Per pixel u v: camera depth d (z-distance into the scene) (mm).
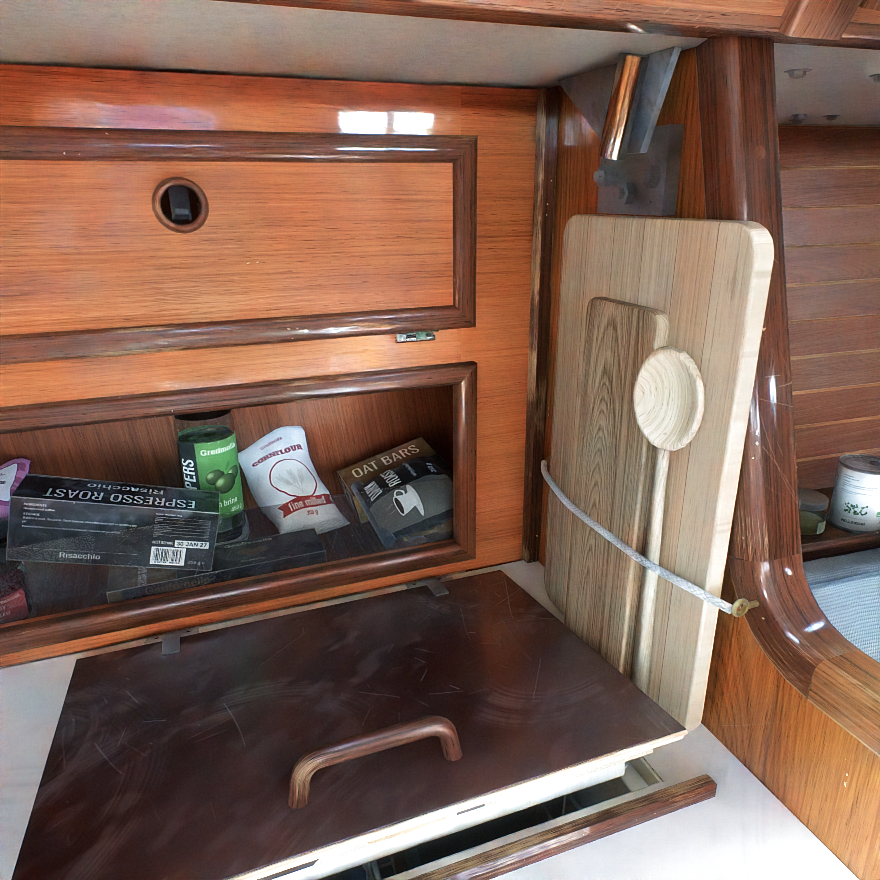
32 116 536
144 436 891
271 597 723
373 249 647
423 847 583
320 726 532
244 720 545
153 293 593
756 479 481
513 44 477
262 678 603
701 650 531
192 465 777
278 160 591
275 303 631
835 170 1150
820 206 1158
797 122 1043
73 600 745
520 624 671
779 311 478
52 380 598
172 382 634
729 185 466
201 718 551
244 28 424
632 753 494
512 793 463
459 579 780
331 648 646
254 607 735
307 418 961
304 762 448
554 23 412
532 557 827
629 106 519
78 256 565
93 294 577
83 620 663
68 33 436
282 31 433
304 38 453
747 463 483
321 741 515
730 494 489
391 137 615
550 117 664
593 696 550
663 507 536
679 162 522
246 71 574
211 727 539
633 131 539
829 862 464
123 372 616
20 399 594
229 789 471
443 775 472
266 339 632
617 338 556
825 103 848
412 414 1014
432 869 460
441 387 1021
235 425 928
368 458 949
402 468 852
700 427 496
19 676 649
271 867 408
